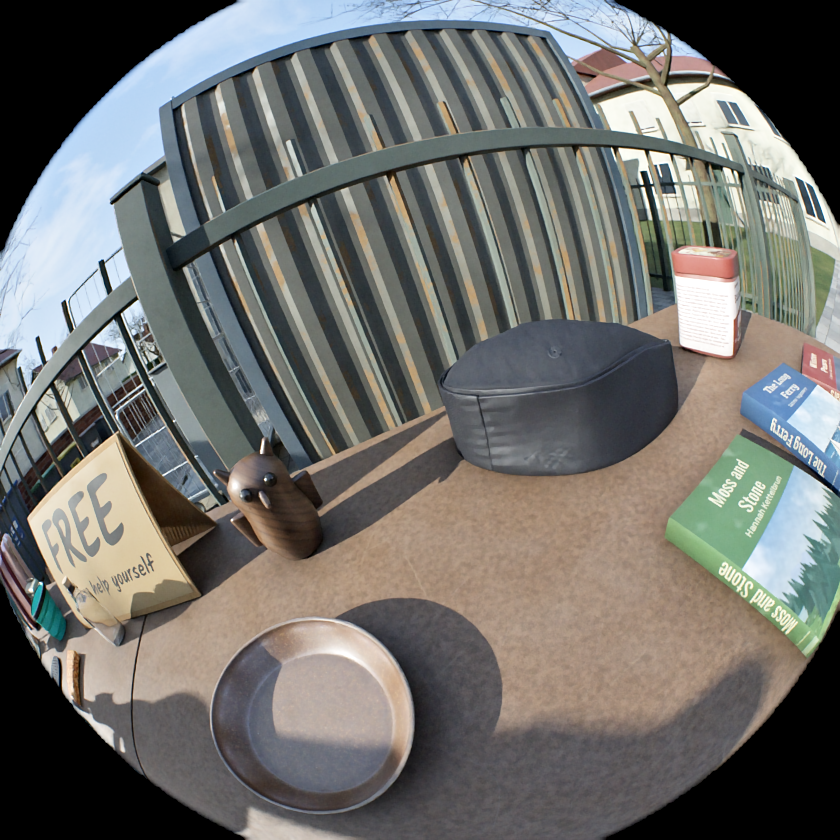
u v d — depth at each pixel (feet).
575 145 1.337
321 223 1.245
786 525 0.371
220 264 3.922
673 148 1.407
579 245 5.241
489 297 5.160
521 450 0.926
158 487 0.989
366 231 4.296
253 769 0.327
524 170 4.451
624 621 0.493
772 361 0.863
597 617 0.527
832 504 0.284
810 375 0.612
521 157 4.365
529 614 0.593
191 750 0.352
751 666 0.242
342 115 3.471
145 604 0.821
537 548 0.727
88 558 0.753
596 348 0.818
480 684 0.495
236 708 0.478
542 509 0.822
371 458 1.305
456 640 0.595
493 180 4.426
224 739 0.377
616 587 0.563
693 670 0.330
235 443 1.428
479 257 4.879
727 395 0.859
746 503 0.481
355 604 0.746
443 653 0.577
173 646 0.690
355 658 0.594
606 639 0.479
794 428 0.519
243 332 4.352
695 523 0.523
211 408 1.335
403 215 1.328
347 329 4.832
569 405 0.821
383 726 0.446
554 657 0.493
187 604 0.854
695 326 1.081
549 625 0.555
